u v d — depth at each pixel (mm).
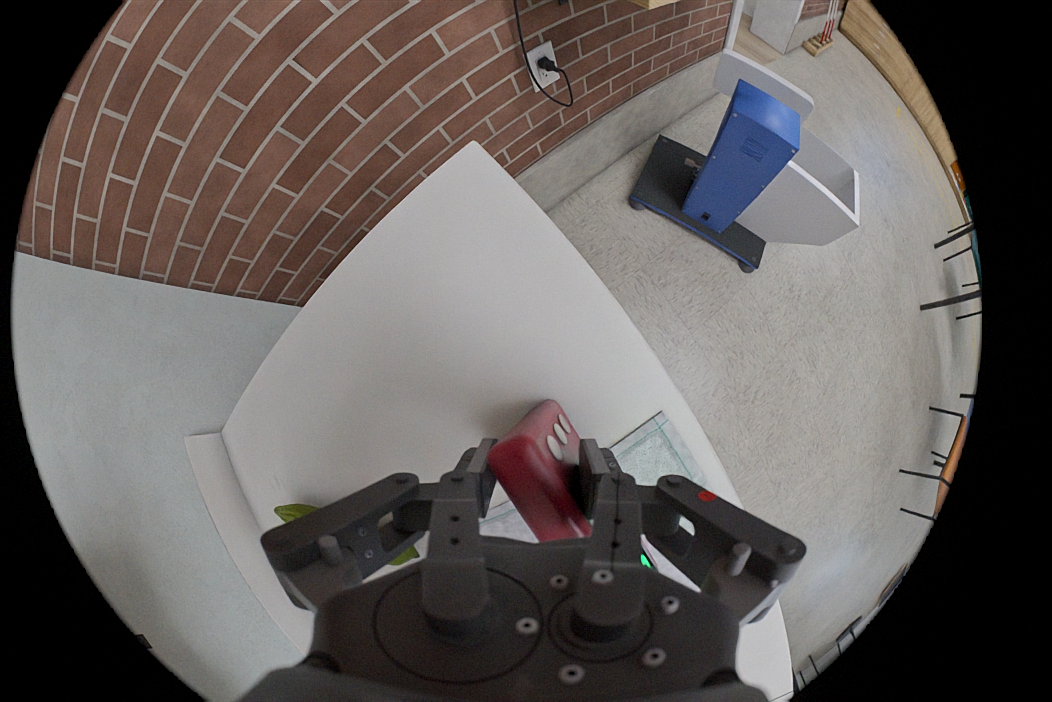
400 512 81
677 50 602
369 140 487
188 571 128
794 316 759
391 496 76
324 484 241
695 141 947
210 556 184
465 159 223
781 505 654
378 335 231
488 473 107
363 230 693
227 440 331
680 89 778
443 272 217
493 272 204
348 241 690
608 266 1035
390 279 233
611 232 1042
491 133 653
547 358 186
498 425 191
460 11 329
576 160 911
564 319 185
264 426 285
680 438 152
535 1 354
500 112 604
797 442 685
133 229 227
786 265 786
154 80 103
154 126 157
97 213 132
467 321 206
